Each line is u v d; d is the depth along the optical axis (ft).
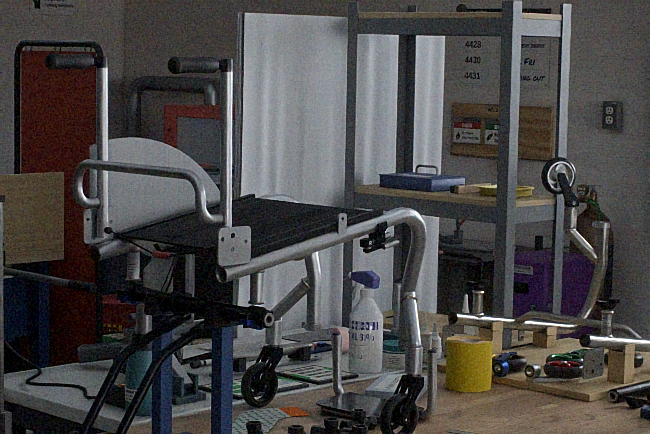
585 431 10.904
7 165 27.293
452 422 11.103
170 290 15.813
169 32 27.912
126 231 10.338
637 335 12.554
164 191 10.629
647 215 21.118
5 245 19.627
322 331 14.565
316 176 15.034
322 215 10.300
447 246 22.176
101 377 12.382
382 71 15.598
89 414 9.678
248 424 10.318
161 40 28.081
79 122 20.115
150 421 11.002
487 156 22.671
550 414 11.405
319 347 13.669
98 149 10.117
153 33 28.228
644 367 12.897
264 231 10.002
